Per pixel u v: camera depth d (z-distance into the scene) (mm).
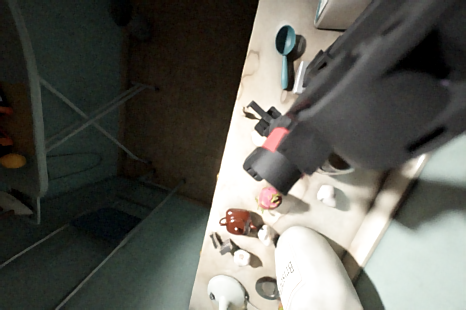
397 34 62
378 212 417
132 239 964
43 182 751
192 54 1302
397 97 68
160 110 1468
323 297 308
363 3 292
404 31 59
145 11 1304
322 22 357
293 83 419
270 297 542
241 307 626
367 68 67
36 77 650
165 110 1458
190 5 1226
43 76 910
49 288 640
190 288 781
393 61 64
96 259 796
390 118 71
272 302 590
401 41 61
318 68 283
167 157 1563
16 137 704
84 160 1275
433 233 306
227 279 588
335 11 320
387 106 70
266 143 161
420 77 67
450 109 65
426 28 57
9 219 878
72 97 1078
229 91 1307
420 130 69
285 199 493
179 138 1491
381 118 72
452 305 259
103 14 1132
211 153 1458
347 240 481
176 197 1550
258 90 440
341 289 303
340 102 76
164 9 1271
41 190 754
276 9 391
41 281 654
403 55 69
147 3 1287
